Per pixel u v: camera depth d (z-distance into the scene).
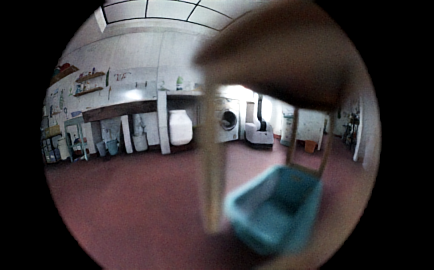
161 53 1.578
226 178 0.923
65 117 0.602
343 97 0.118
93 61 0.775
